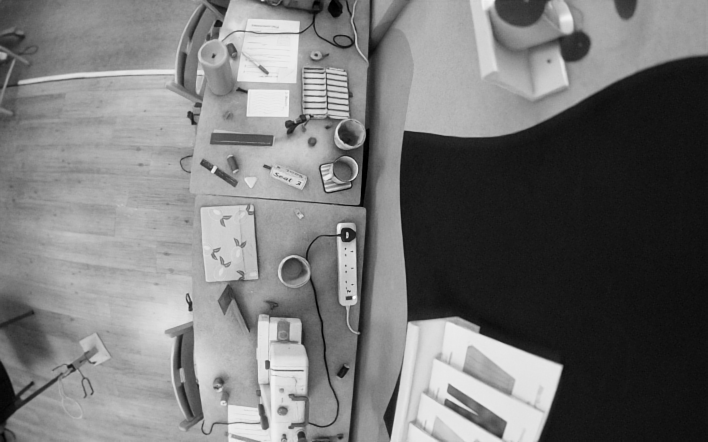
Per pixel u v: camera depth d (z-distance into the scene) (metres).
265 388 0.810
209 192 0.885
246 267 0.906
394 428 0.492
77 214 1.302
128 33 1.367
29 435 0.995
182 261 1.506
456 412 0.429
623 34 0.200
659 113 0.178
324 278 0.985
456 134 0.588
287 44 0.954
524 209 0.398
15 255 1.123
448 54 0.609
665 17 0.140
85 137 1.313
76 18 1.217
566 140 0.317
